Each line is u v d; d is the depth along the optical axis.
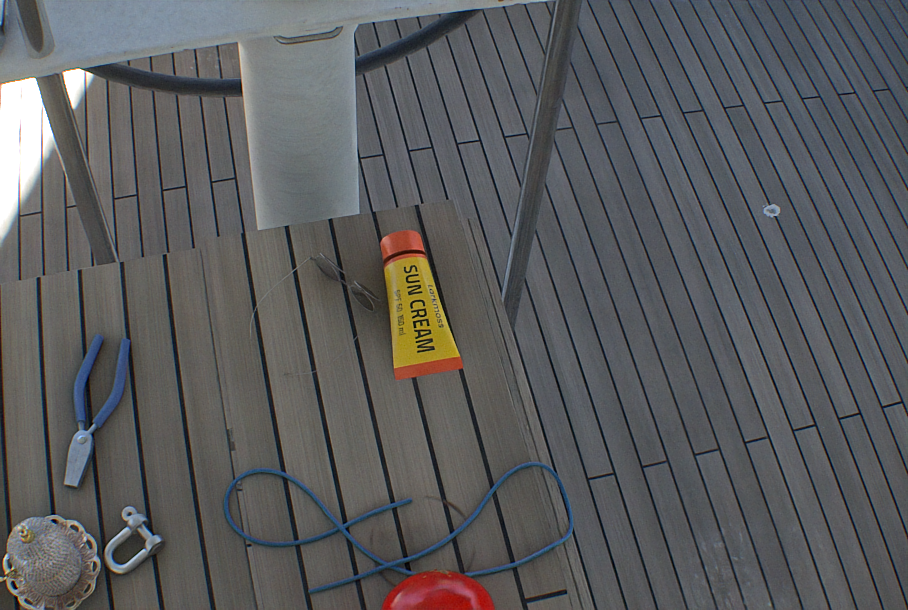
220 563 1.067
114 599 1.038
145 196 2.209
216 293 1.235
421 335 1.202
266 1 1.125
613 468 1.951
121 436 1.134
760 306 2.154
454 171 2.286
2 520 1.073
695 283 2.174
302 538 1.088
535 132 1.390
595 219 2.243
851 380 2.074
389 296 1.218
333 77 1.384
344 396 1.176
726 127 2.402
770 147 2.381
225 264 1.256
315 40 1.194
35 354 1.180
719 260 2.207
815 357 2.098
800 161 2.365
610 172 2.311
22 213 2.169
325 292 1.244
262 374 1.184
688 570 1.852
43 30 1.043
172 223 2.177
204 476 1.116
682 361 2.077
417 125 2.347
